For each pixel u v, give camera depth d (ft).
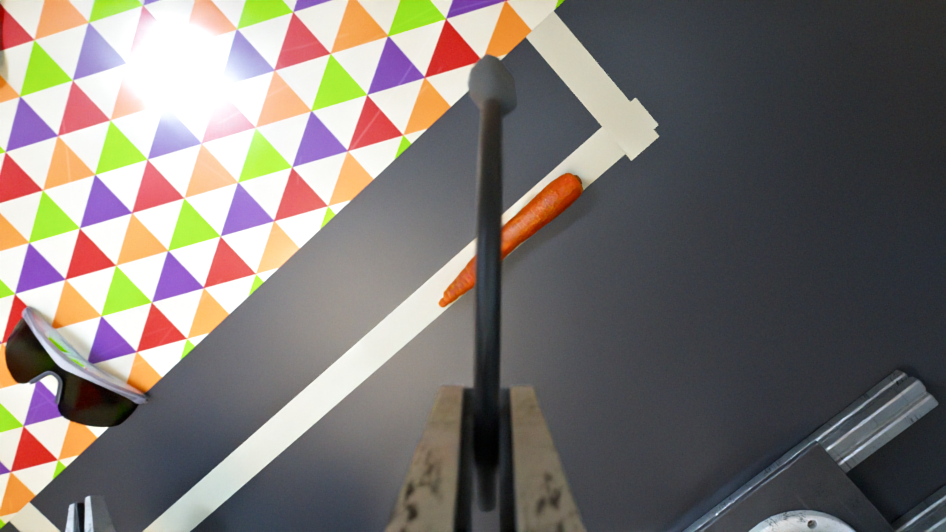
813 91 1.663
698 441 1.832
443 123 1.719
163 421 1.897
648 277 1.762
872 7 1.624
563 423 1.841
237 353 1.852
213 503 1.932
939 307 1.739
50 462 1.931
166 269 1.817
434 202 1.755
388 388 1.848
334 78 1.710
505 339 1.809
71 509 1.609
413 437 1.869
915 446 1.805
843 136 1.678
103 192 1.789
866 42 1.638
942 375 1.769
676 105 1.685
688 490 1.857
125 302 1.838
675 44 1.660
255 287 1.813
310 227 1.778
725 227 1.730
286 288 1.814
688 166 1.709
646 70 1.674
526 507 0.275
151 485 1.933
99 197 1.792
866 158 1.684
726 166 1.704
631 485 1.863
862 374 1.778
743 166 1.702
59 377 1.752
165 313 1.838
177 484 1.928
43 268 1.833
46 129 1.767
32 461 1.934
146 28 1.711
